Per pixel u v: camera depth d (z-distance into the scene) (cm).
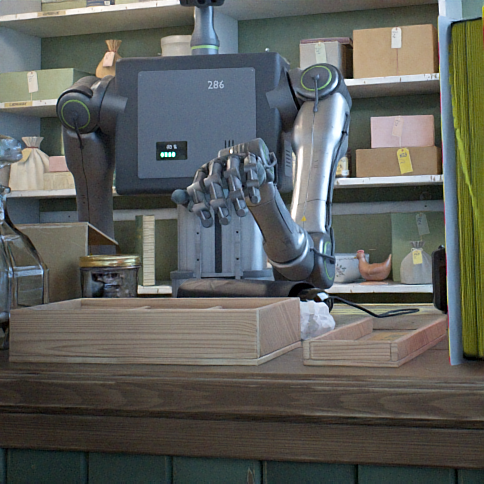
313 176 188.0
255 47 350.1
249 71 202.9
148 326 90.2
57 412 88.2
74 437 88.3
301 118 197.8
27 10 366.4
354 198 334.1
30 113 355.7
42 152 347.9
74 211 362.5
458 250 86.2
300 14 343.4
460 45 86.1
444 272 127.3
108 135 214.4
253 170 128.9
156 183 202.0
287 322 95.7
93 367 88.9
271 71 202.7
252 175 128.4
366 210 330.8
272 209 156.3
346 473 82.5
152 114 203.5
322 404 80.1
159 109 203.5
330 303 119.6
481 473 79.2
